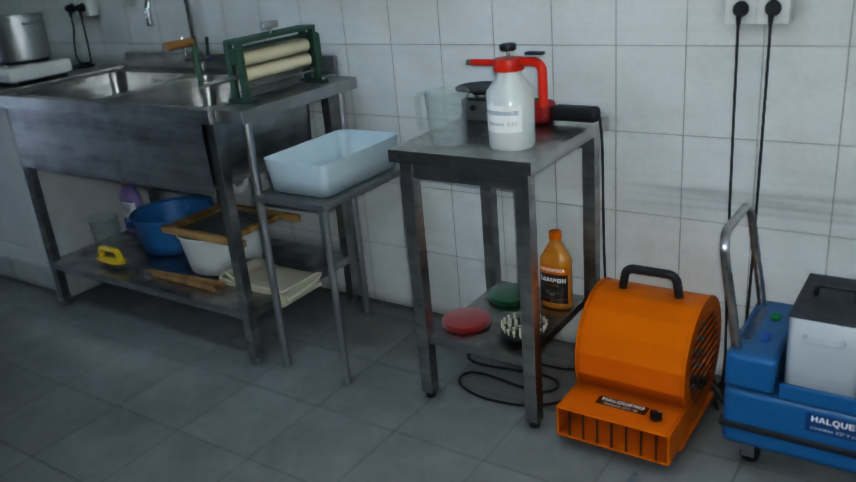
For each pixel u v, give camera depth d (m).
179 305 3.312
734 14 2.020
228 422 2.468
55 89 3.242
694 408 2.203
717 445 2.163
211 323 3.128
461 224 2.835
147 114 2.603
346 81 2.763
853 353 1.840
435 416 2.404
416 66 2.706
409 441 2.298
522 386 2.505
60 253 3.415
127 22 3.462
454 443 2.271
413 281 2.361
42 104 2.924
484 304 2.582
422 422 2.380
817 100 2.055
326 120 2.938
